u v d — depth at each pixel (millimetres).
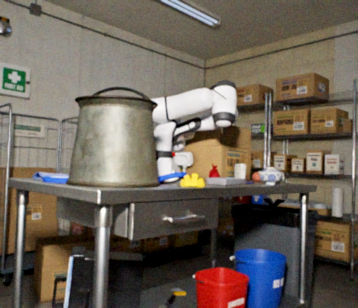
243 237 2300
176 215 1153
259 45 4433
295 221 2036
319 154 3429
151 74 4395
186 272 3167
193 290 1992
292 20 3669
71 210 1295
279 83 3743
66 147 3581
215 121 1519
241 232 2312
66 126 3581
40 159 3389
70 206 1302
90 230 3187
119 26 3981
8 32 3120
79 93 3684
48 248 2378
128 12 3611
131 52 4173
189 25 3887
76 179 1096
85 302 1361
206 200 1262
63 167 3557
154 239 3333
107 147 1079
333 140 3716
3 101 3150
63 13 3560
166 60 4579
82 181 1076
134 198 1025
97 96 1088
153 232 1082
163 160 1638
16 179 1398
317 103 3864
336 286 2918
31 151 3327
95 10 3591
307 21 3680
